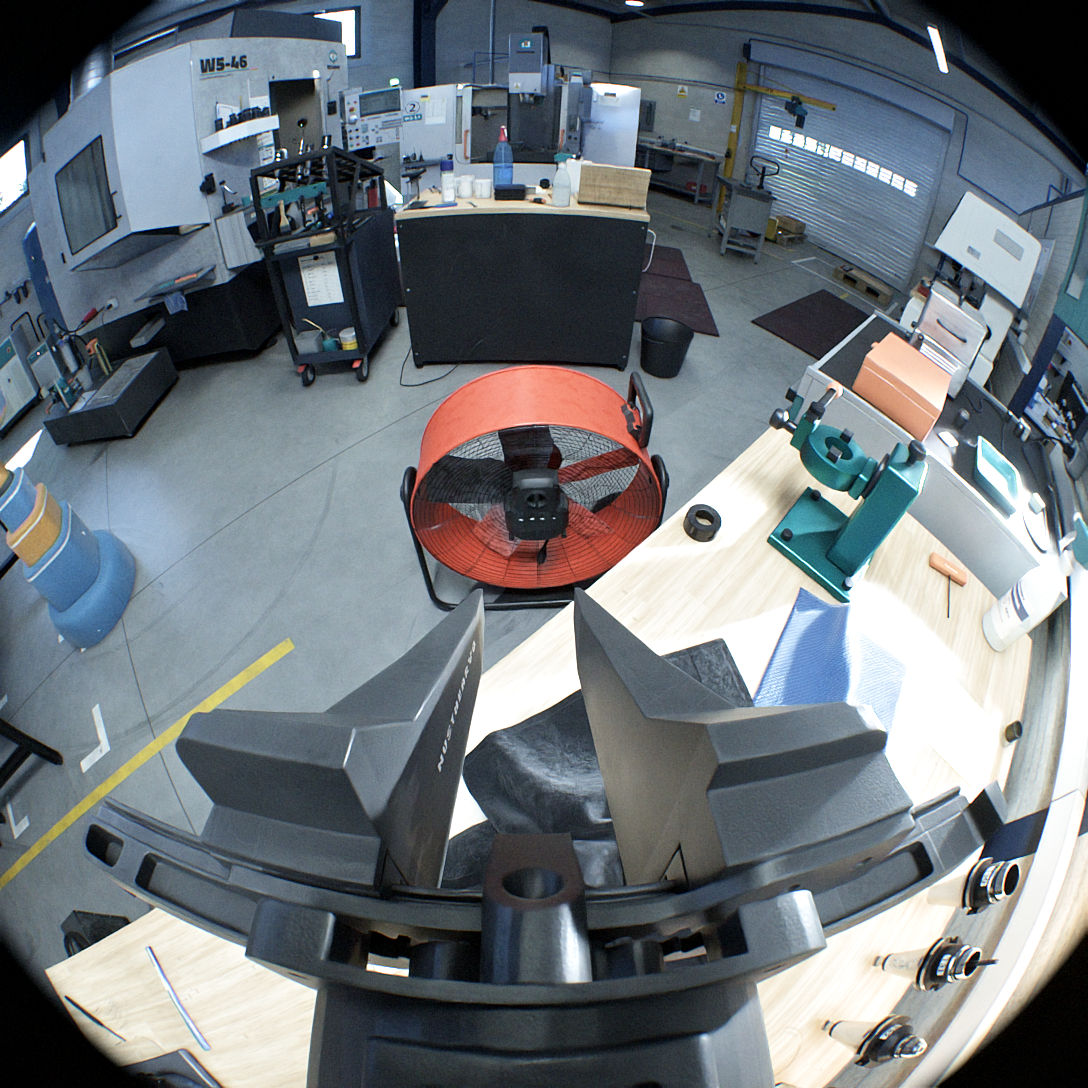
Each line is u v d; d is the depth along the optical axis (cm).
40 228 108.8
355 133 236.5
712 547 59.6
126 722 116.5
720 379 245.0
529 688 48.0
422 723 7.3
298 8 185.0
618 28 435.0
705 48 386.8
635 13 383.6
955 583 56.7
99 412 187.8
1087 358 236.4
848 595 53.5
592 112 280.1
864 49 208.8
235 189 168.2
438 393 226.0
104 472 196.1
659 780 6.5
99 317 192.1
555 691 47.9
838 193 445.5
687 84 469.6
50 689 114.9
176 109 91.0
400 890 5.2
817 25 223.0
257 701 130.2
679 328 235.2
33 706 107.2
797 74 328.5
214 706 126.8
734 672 48.7
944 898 23.0
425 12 278.1
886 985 22.5
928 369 65.7
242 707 128.2
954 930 26.4
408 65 360.6
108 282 172.4
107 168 85.6
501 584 146.2
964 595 55.3
